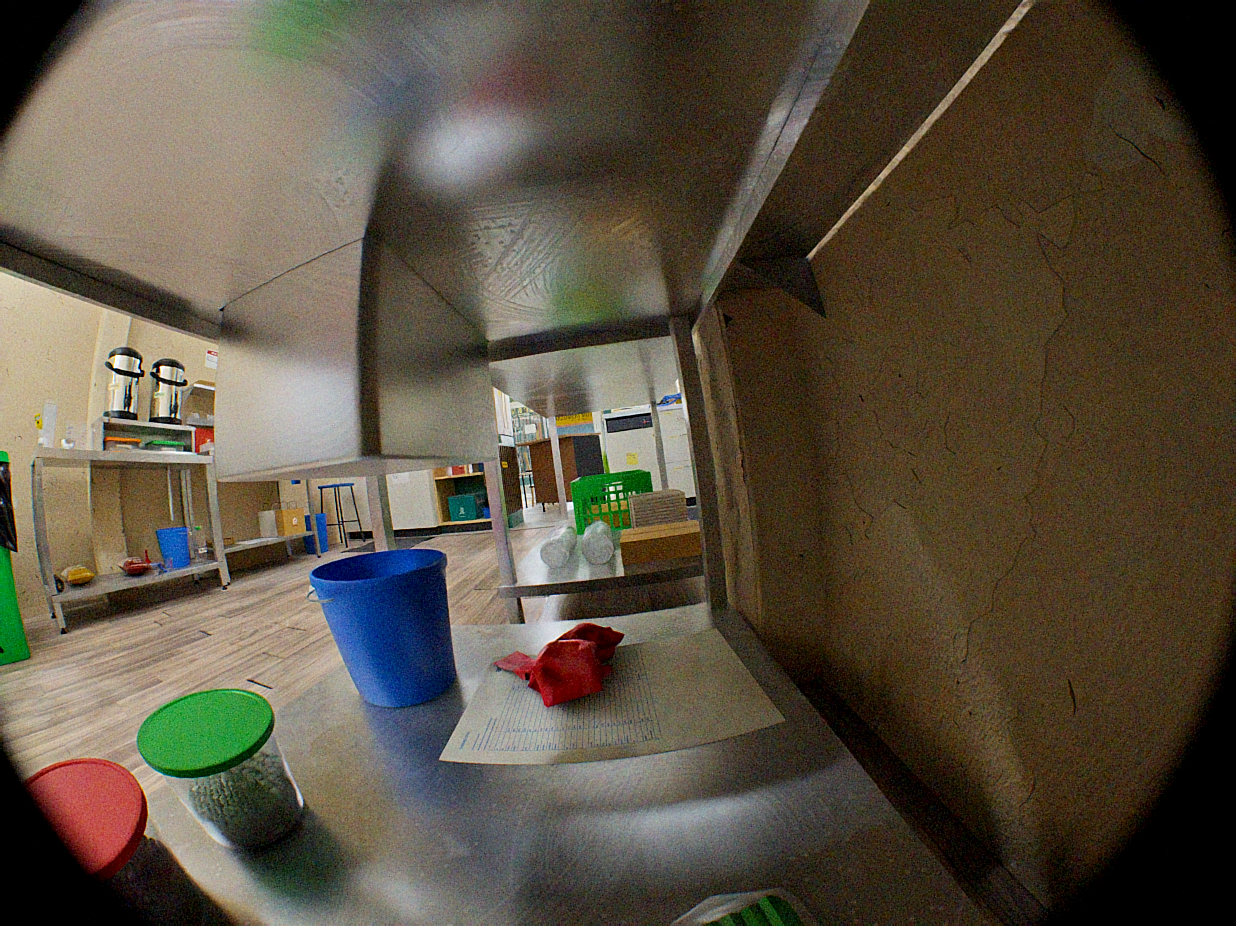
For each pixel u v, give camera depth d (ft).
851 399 1.589
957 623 0.863
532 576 3.481
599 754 1.103
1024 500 0.624
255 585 5.083
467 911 0.386
